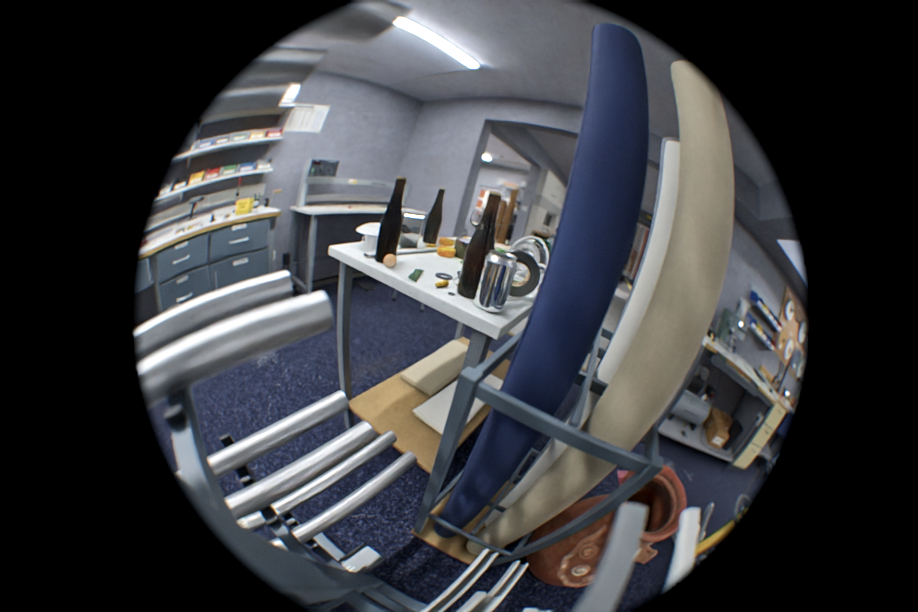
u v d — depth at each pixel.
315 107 1.208
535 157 3.260
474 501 0.474
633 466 0.238
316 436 0.952
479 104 1.904
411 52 0.923
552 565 0.409
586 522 0.287
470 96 1.895
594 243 0.247
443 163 2.307
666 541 0.479
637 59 0.102
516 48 0.775
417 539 0.653
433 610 0.175
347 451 0.317
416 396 1.140
